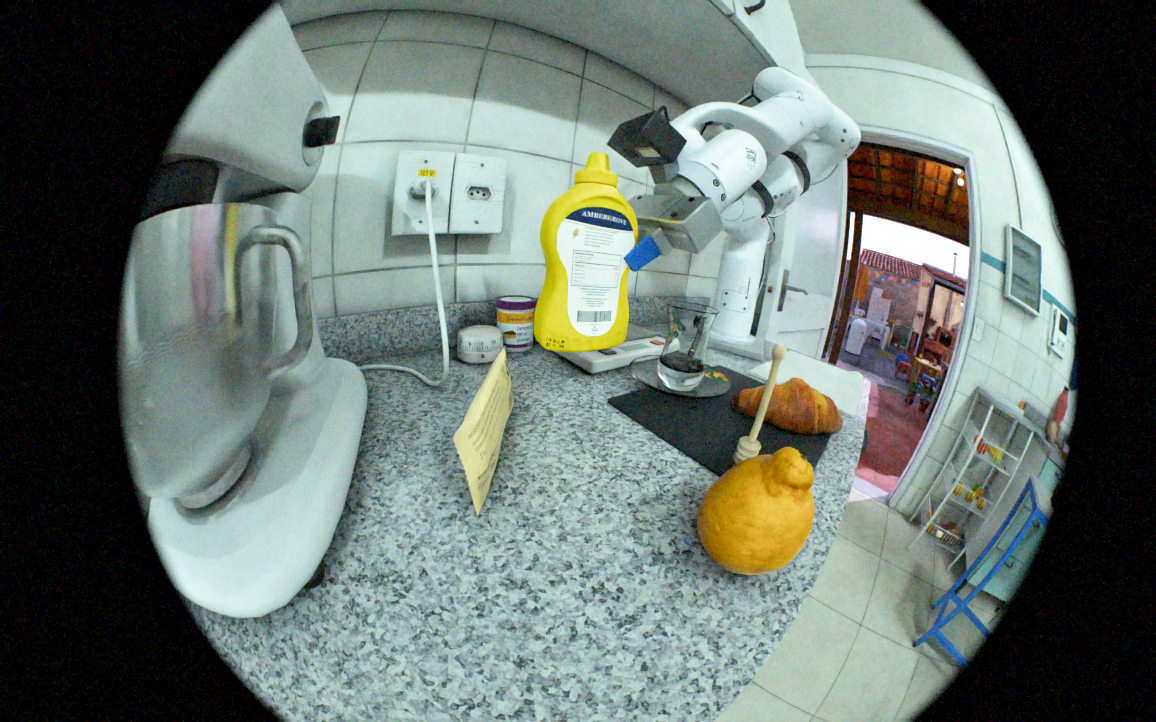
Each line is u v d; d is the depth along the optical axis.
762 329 0.919
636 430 0.280
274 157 0.084
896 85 0.486
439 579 0.113
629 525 0.171
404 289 0.383
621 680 0.076
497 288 0.479
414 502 0.160
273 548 0.060
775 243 0.823
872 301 7.479
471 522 0.157
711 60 0.349
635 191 0.579
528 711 0.056
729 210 0.465
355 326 0.333
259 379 0.086
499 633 0.093
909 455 1.453
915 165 1.341
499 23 0.264
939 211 1.639
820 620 0.568
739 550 0.113
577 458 0.233
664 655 0.088
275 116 0.060
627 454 0.243
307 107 0.095
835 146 0.327
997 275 0.393
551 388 0.347
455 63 0.272
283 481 0.097
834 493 0.188
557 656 0.086
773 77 0.266
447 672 0.065
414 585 0.105
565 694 0.067
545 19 0.270
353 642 0.058
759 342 0.622
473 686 0.062
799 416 0.270
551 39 0.330
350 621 0.068
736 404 0.321
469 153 0.363
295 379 0.184
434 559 0.124
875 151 1.651
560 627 0.102
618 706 0.062
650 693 0.068
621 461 0.234
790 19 0.280
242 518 0.057
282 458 0.112
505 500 0.180
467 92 0.312
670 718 0.054
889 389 2.916
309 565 0.074
